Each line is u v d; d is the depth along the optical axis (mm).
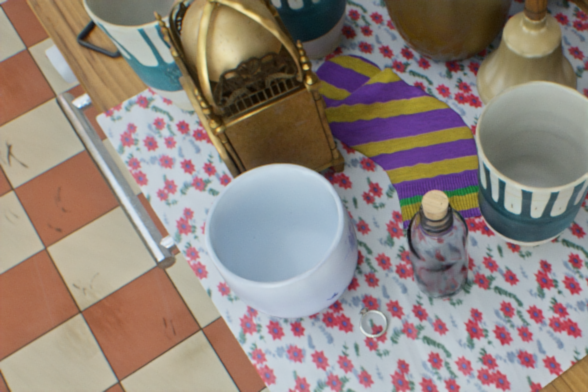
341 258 385
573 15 537
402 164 482
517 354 429
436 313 441
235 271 421
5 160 1566
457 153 486
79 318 1407
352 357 431
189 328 1392
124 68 529
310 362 430
